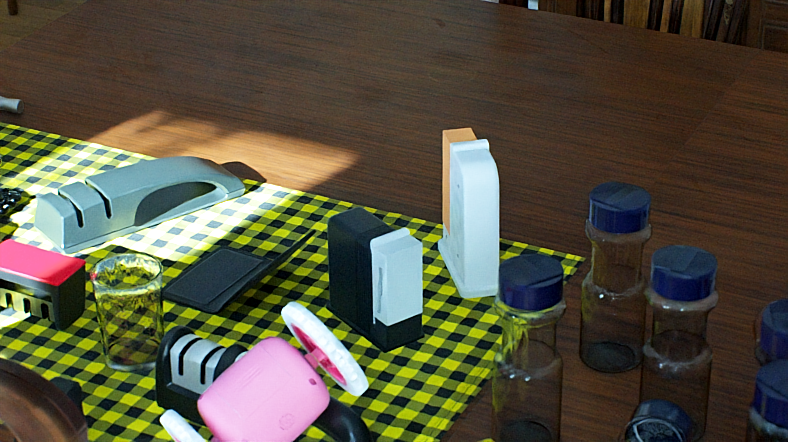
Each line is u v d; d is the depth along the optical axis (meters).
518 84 2.012
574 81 2.018
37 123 1.936
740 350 1.528
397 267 1.495
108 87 2.017
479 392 1.477
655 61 2.064
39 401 1.137
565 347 1.535
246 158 1.857
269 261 1.661
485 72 2.042
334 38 2.134
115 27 2.171
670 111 1.946
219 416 1.305
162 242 1.702
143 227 1.721
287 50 2.104
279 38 2.135
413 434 1.424
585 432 1.426
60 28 2.170
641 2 3.337
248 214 1.749
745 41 3.287
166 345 1.432
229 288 1.620
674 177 1.810
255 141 1.892
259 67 2.061
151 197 1.773
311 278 1.640
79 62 2.079
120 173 1.727
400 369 1.506
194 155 1.865
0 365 1.130
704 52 2.086
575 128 1.912
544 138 1.891
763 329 1.279
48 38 2.143
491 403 1.463
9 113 1.959
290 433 1.322
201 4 2.233
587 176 1.814
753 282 1.627
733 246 1.685
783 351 1.268
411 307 1.524
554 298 1.333
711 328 1.559
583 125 1.918
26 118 1.948
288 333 1.557
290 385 1.311
